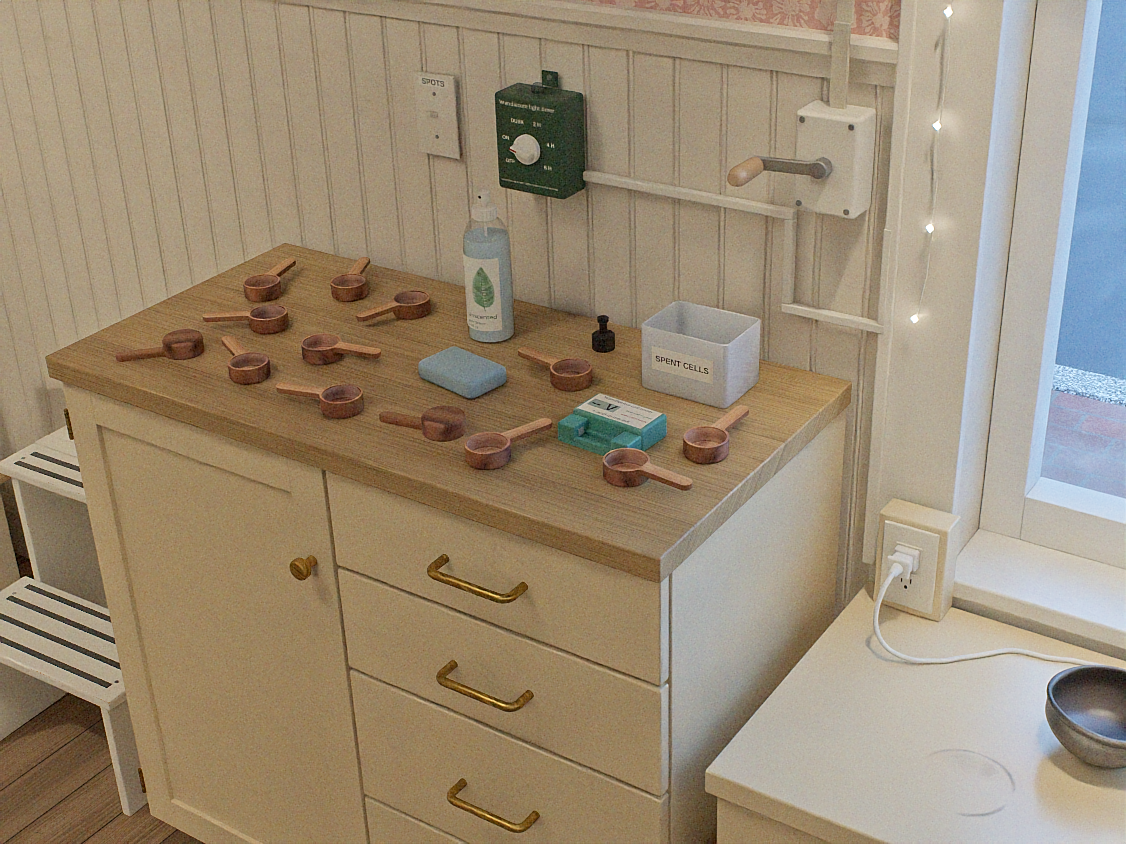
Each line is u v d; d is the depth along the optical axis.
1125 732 1.714
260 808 2.255
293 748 2.141
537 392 1.911
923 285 1.800
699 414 1.847
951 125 1.712
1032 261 1.850
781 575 1.884
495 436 1.777
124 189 2.594
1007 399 1.944
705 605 1.714
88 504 2.164
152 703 2.296
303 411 1.887
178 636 2.189
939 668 1.855
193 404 1.914
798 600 1.953
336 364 2.000
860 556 2.044
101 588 2.856
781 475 1.807
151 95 2.456
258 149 2.369
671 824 1.786
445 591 1.809
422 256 2.268
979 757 1.713
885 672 1.851
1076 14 1.704
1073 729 1.653
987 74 1.665
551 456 1.769
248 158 2.390
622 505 1.670
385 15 2.112
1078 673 1.735
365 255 2.333
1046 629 1.913
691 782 1.804
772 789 1.679
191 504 2.038
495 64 2.049
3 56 2.626
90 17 2.461
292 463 1.870
